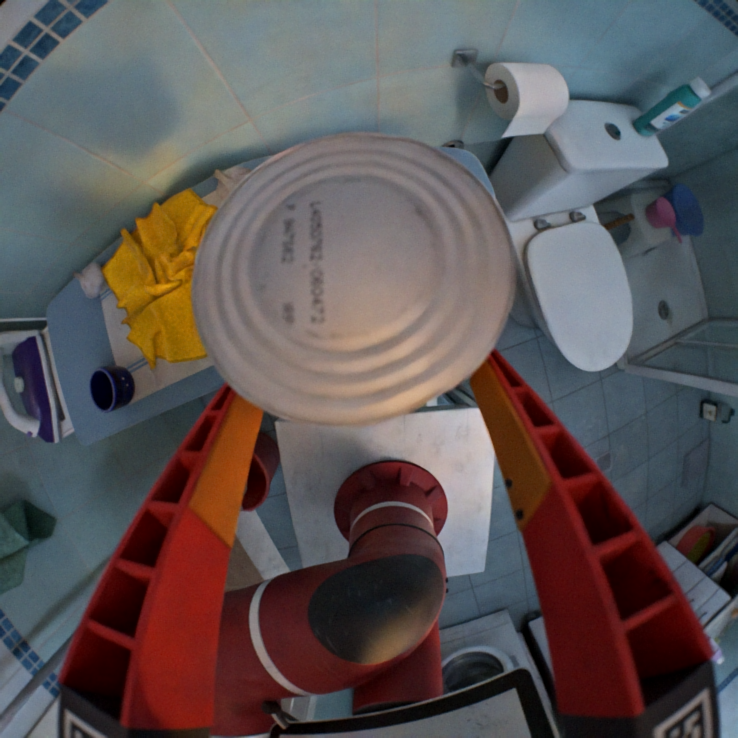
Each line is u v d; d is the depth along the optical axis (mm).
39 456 464
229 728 149
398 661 203
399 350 63
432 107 440
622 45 201
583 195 640
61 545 429
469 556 565
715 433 1208
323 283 65
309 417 63
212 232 71
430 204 66
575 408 1286
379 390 63
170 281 396
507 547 1388
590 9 144
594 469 51
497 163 695
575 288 780
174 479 62
